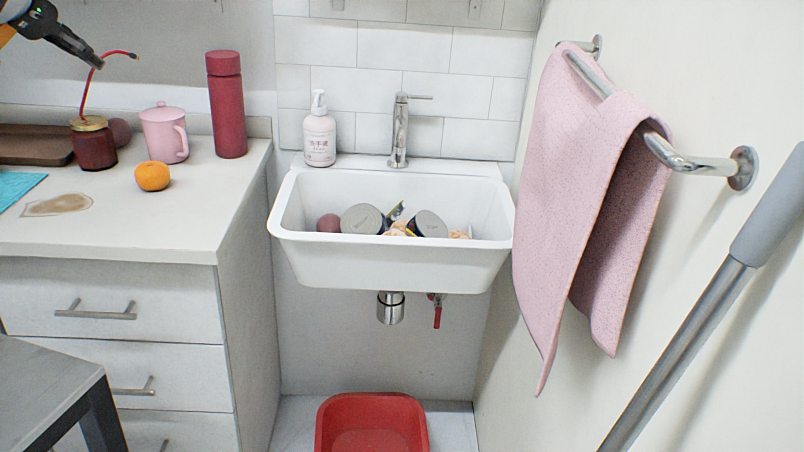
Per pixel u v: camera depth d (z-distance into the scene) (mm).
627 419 512
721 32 525
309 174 1235
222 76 1101
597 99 689
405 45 1197
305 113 1271
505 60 1218
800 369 407
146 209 991
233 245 1076
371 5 1154
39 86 1232
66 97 1245
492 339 1508
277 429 1627
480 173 1281
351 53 1204
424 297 1553
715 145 527
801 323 408
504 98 1262
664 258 612
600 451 541
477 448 1619
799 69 423
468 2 1155
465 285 1105
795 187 385
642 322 656
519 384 1202
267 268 1415
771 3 458
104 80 1228
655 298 628
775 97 447
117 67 1214
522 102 1267
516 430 1207
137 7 1152
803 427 402
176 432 1168
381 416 1631
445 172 1272
